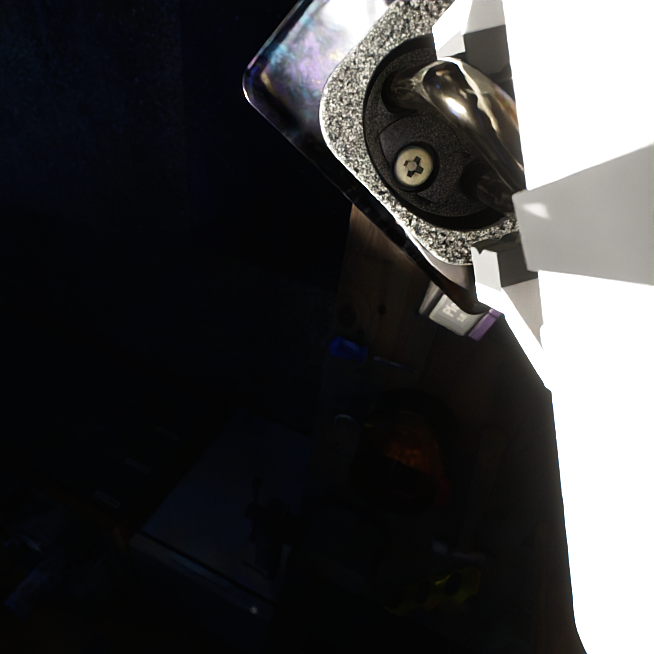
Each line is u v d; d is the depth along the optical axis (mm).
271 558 774
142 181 1798
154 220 1886
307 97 117
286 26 109
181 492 1856
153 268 2048
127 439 1991
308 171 1488
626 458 56
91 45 1559
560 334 64
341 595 2306
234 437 2111
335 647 2082
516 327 97
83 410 2084
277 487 1932
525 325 92
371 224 517
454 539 765
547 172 56
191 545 1690
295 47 111
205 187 1688
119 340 2470
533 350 90
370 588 975
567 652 633
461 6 83
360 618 2246
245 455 2040
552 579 719
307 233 1617
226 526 1767
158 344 2342
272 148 1495
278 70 113
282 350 1992
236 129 1510
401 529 810
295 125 120
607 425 58
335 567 781
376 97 122
